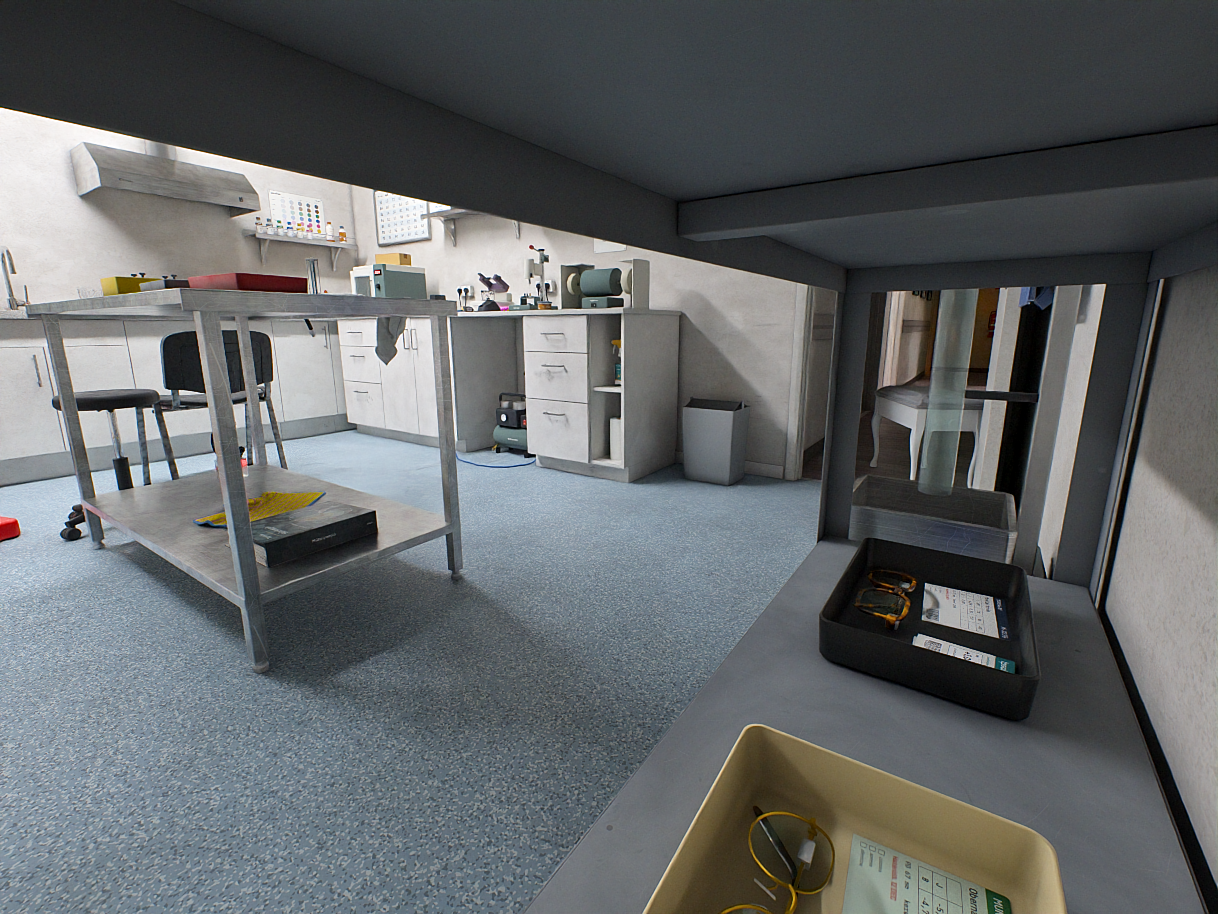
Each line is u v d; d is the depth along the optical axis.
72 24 0.120
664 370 3.076
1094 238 0.499
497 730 1.124
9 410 2.812
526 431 3.440
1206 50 0.158
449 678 1.290
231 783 0.995
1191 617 0.404
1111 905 0.301
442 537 2.156
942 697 0.466
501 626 1.514
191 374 2.604
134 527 1.720
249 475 2.322
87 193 3.376
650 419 3.009
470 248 4.024
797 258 0.567
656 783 0.383
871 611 0.573
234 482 1.216
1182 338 0.505
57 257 3.301
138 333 3.203
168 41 0.134
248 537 1.253
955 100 0.192
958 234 0.475
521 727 1.132
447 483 1.721
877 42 0.153
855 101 0.193
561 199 0.258
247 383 2.412
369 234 4.684
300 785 0.990
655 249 0.333
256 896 0.797
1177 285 0.540
